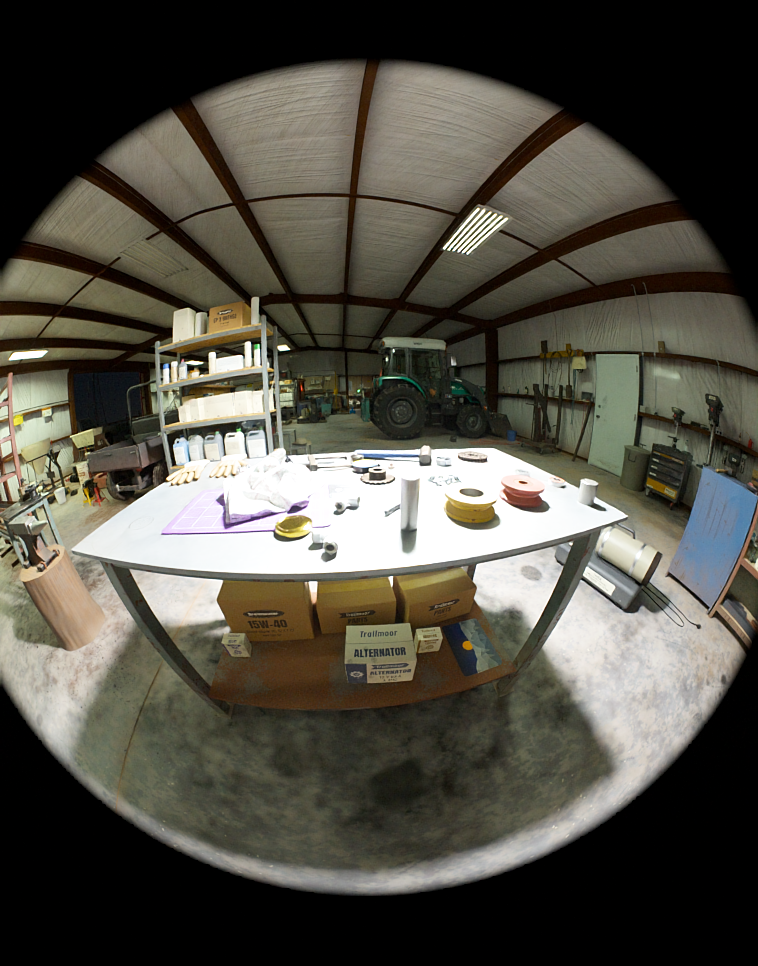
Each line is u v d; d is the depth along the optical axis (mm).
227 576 324
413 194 1832
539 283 3327
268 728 598
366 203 2134
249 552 373
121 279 2124
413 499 415
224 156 797
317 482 644
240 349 11076
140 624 414
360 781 417
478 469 761
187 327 1696
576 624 923
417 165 1260
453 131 602
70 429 4117
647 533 1475
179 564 324
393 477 687
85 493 2346
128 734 304
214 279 3890
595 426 3535
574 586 502
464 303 5410
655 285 1223
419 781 402
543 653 831
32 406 2351
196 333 1810
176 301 4116
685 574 703
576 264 2182
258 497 530
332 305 6855
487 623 894
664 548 1186
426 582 977
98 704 337
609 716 358
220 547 380
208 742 461
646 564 781
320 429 7875
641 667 471
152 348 6472
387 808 302
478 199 1663
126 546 344
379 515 495
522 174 928
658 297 1347
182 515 479
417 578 1005
